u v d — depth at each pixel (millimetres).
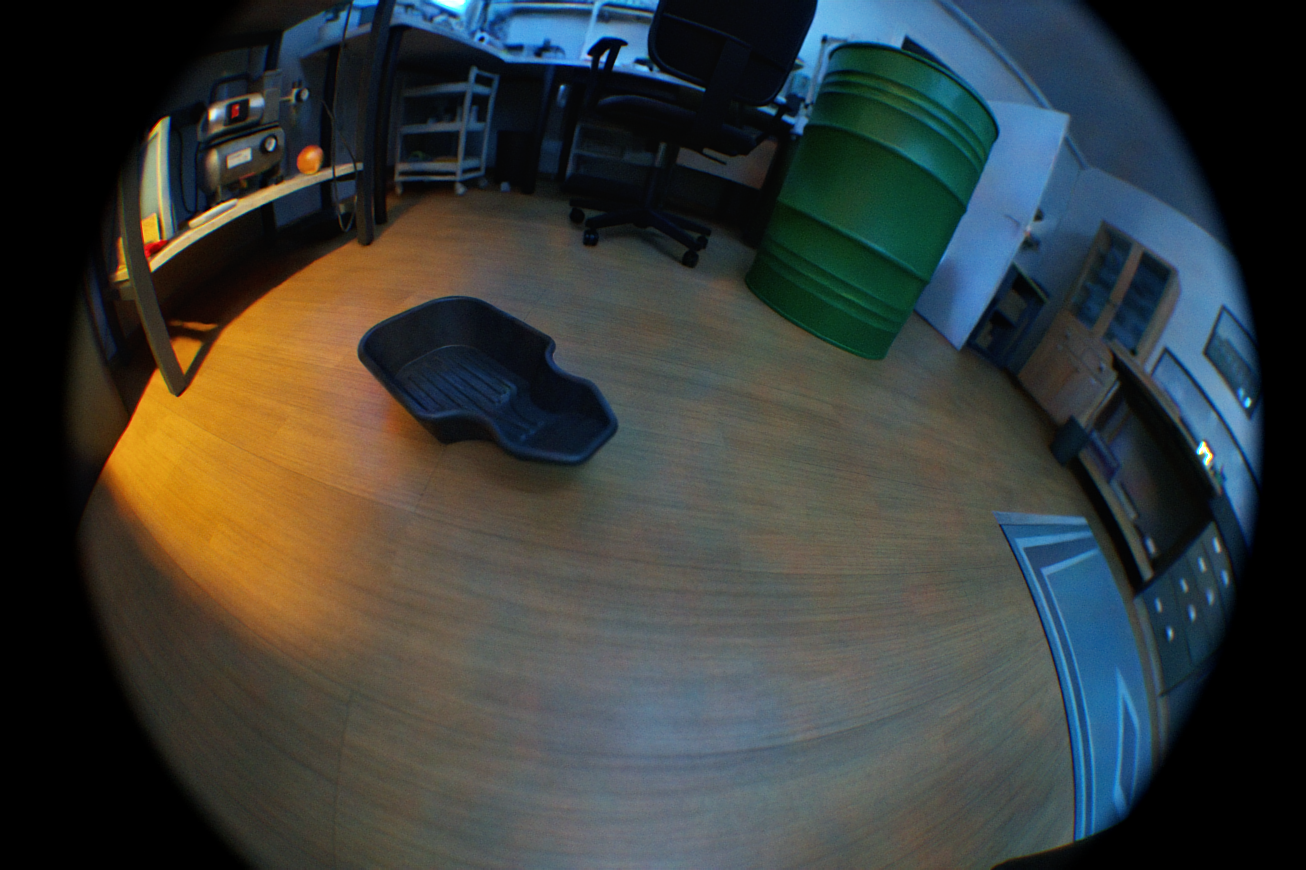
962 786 182
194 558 140
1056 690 269
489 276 723
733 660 298
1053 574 503
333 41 311
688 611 327
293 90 254
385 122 641
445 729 187
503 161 1522
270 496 245
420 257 734
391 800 120
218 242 409
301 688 146
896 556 444
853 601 374
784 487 487
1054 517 724
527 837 141
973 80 1085
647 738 230
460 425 361
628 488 417
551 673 252
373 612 229
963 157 523
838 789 204
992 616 390
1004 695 278
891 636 345
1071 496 963
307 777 91
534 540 338
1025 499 726
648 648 291
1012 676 303
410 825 111
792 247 905
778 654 310
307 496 269
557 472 405
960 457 742
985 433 955
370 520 287
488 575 297
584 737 219
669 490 432
